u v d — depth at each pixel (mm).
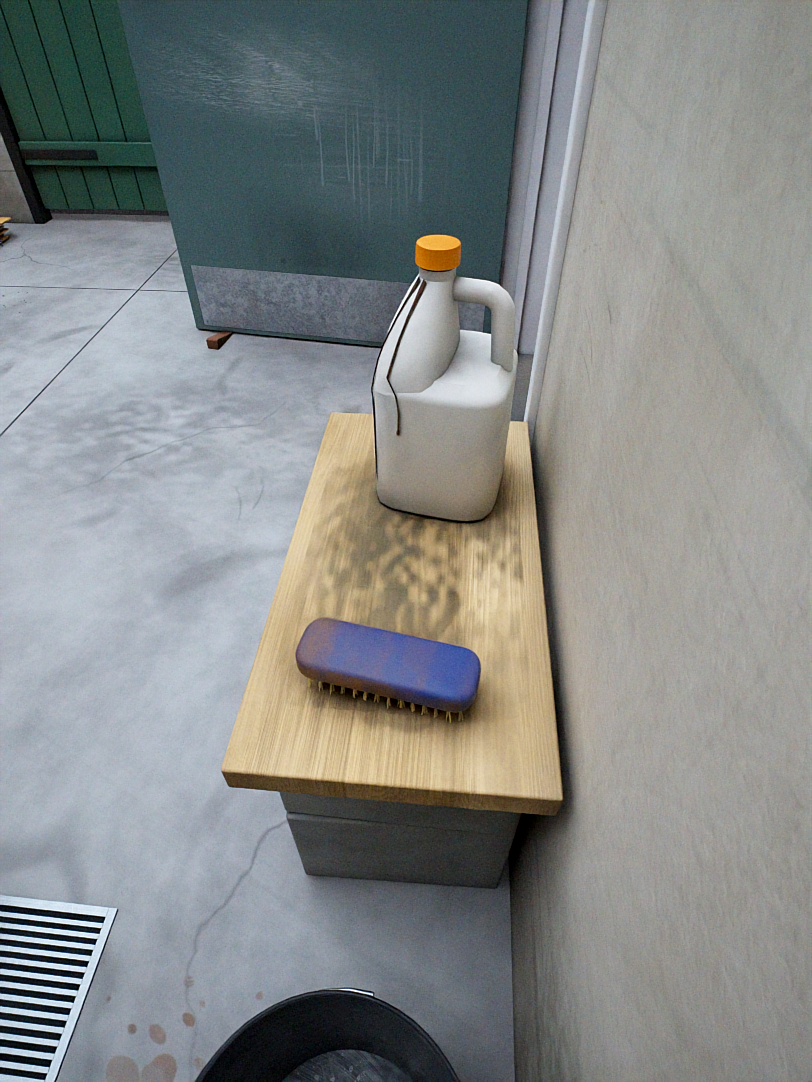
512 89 1477
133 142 2660
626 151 486
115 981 807
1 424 1726
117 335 2104
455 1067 745
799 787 209
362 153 1641
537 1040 619
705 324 312
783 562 228
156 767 1016
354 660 562
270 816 960
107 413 1763
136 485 1534
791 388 229
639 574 394
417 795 535
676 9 383
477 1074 740
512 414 1748
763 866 228
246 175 1741
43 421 1735
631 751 388
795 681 215
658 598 357
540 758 543
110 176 2777
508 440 881
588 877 469
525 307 1890
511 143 1554
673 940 304
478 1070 743
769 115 257
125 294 2342
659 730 342
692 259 335
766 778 230
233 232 1862
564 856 554
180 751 1036
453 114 1538
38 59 2486
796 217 232
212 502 1488
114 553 1366
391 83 1520
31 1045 757
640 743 372
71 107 2597
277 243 1858
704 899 274
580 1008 466
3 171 2775
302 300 1967
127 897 878
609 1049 391
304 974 813
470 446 675
